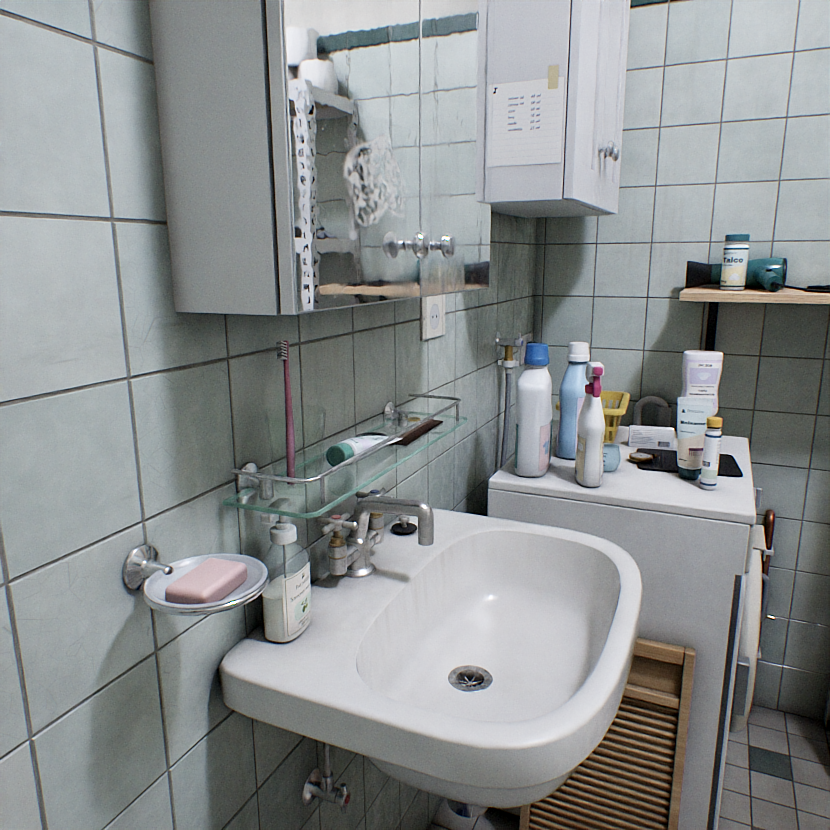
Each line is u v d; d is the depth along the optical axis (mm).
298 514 758
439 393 1425
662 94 1806
